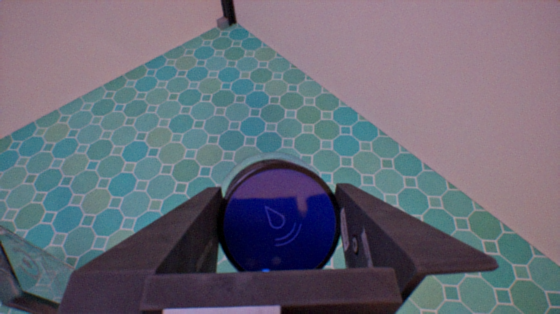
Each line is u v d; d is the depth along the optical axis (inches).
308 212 6.12
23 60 20.86
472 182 18.26
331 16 19.58
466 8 13.26
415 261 2.97
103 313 2.70
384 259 3.81
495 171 16.63
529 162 14.88
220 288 2.65
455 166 18.59
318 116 22.91
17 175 21.19
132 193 20.13
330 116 22.87
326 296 2.61
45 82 22.58
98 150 22.05
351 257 5.50
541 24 11.53
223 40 27.92
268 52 26.84
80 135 22.83
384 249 3.80
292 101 23.78
